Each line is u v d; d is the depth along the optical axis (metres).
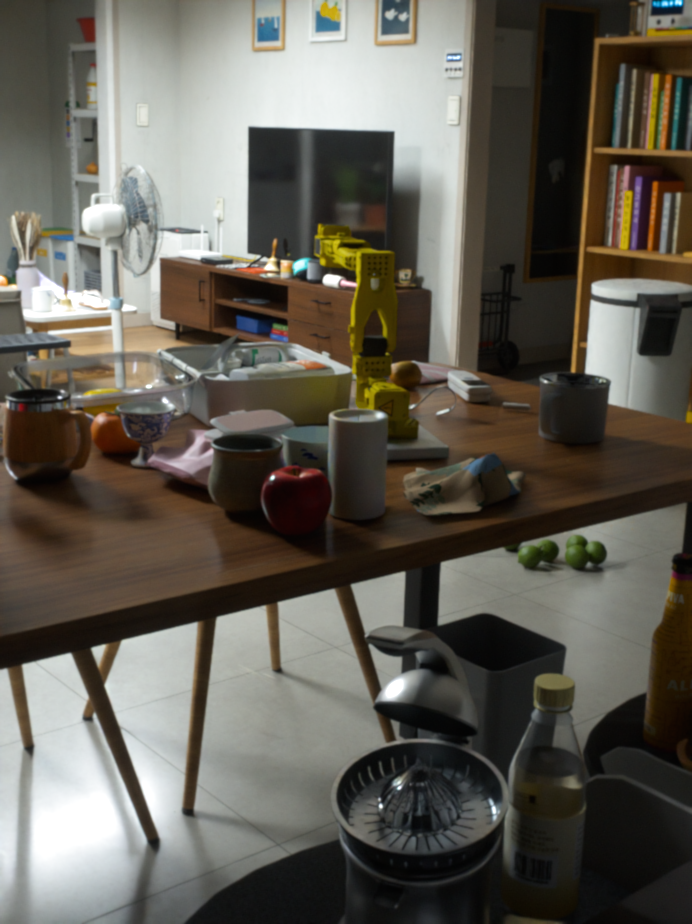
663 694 1.428
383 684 2.777
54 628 1.141
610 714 1.541
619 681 2.823
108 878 2.042
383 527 1.440
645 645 3.025
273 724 2.579
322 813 2.251
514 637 2.425
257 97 6.742
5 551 1.328
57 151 8.583
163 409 1.681
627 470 1.710
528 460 1.748
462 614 3.187
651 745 1.451
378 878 0.963
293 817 2.236
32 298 5.188
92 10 7.954
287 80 6.521
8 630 1.125
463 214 5.664
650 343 4.055
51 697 2.672
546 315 6.648
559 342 6.758
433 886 0.954
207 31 7.014
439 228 5.804
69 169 8.487
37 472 1.558
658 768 1.265
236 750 2.468
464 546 1.440
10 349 4.171
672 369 4.115
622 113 4.638
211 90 7.065
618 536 3.833
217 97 7.029
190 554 1.334
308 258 6.242
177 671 2.814
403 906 0.968
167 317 6.967
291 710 2.642
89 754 2.438
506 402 2.054
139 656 2.888
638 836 1.203
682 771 1.240
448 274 5.801
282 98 6.575
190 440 1.617
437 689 0.961
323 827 2.207
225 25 6.874
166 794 2.301
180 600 1.218
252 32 6.668
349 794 1.030
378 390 1.741
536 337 6.636
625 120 4.657
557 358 6.758
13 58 8.361
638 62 4.722
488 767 1.025
